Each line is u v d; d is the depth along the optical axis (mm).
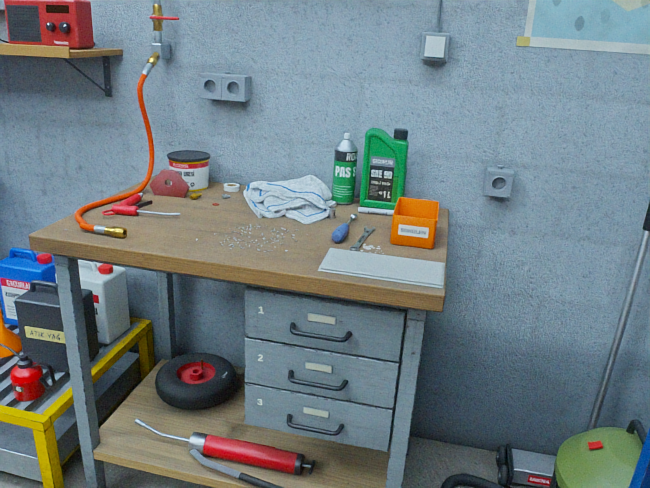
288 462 1470
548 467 1735
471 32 1473
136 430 1616
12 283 1858
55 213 1968
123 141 1811
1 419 1508
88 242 1245
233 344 1989
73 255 1259
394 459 1304
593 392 1747
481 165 1586
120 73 1732
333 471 1511
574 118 1488
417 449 1895
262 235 1344
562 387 1765
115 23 1680
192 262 1194
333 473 1504
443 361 1827
